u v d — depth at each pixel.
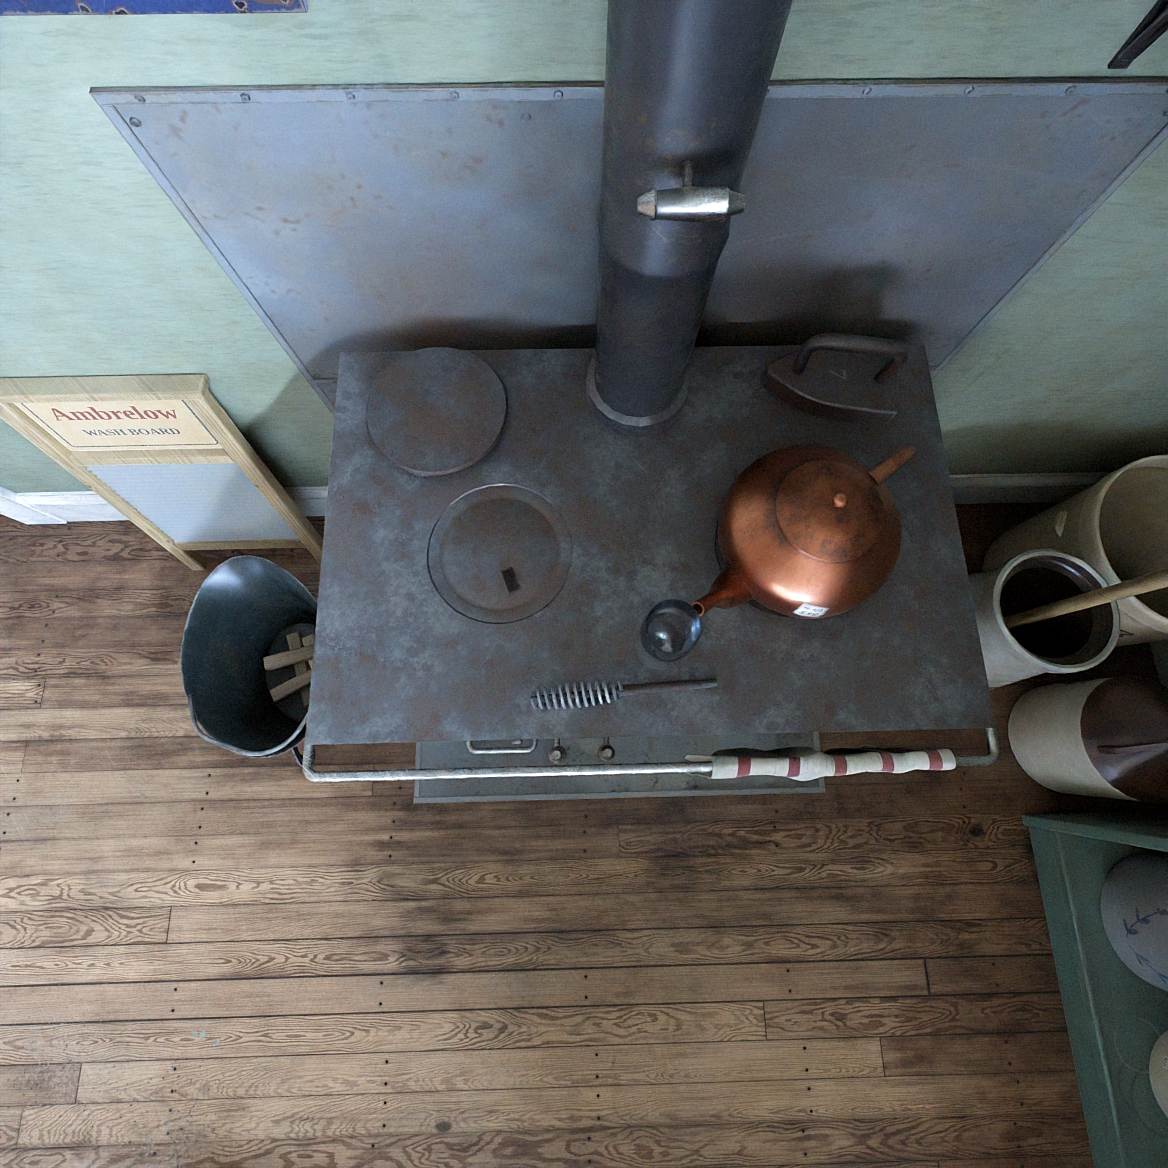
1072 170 0.661
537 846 1.370
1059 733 1.283
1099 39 0.541
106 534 1.543
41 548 1.532
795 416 0.845
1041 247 0.765
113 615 1.491
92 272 0.772
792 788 1.402
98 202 0.675
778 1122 1.245
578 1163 1.224
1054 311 0.891
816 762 0.733
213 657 1.287
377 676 0.751
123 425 1.058
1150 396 1.125
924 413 0.848
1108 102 0.589
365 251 0.745
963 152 0.637
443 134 0.604
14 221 0.695
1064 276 0.822
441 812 1.386
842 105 0.586
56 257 0.747
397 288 0.806
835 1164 1.228
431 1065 1.263
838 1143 1.237
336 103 0.572
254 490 1.228
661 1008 1.293
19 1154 1.219
